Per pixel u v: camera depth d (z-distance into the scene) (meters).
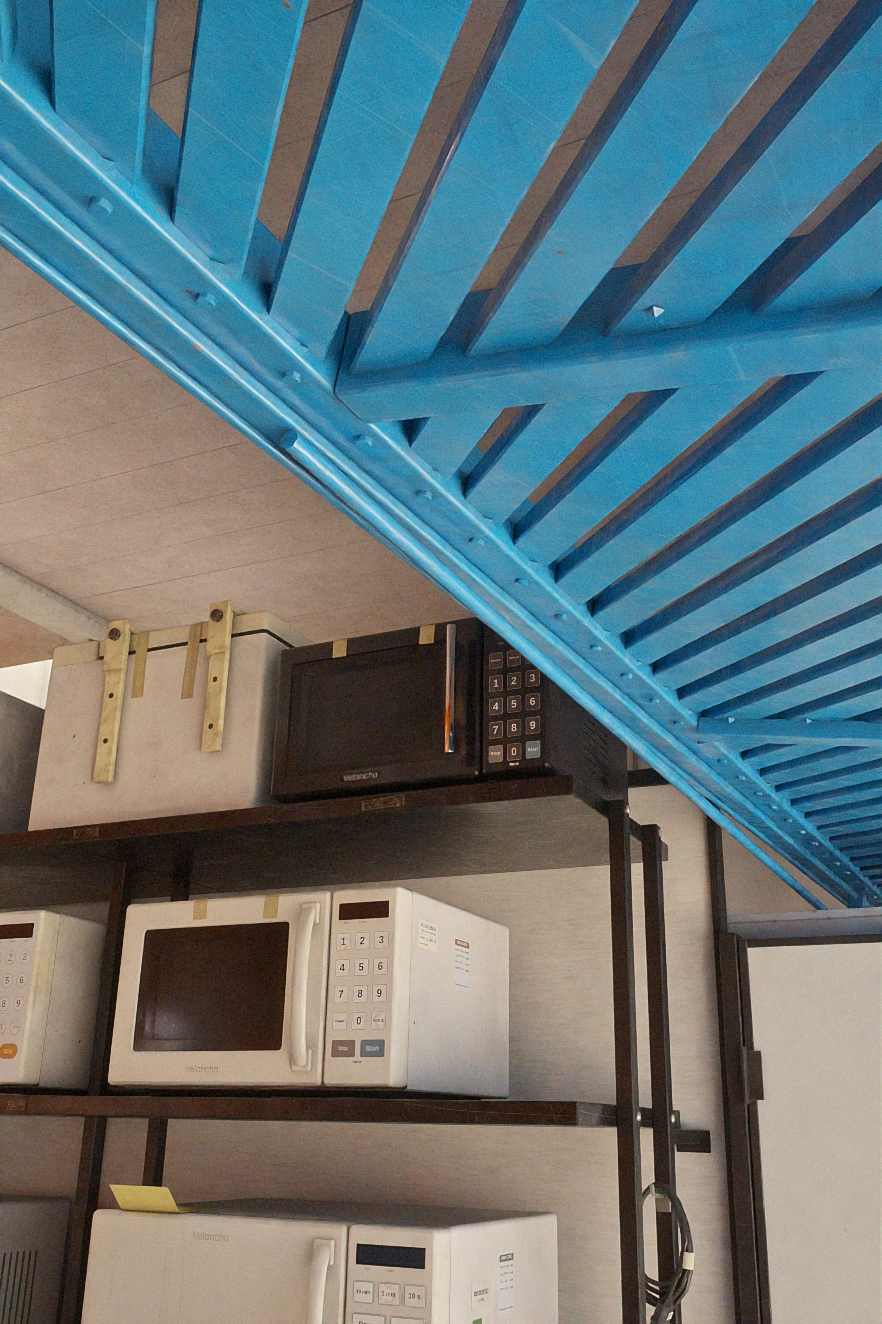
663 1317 1.613
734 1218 1.809
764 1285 1.736
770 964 1.879
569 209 0.600
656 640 1.193
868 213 0.568
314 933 1.756
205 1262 1.633
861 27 0.473
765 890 4.213
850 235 0.585
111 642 2.113
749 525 0.911
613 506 0.919
